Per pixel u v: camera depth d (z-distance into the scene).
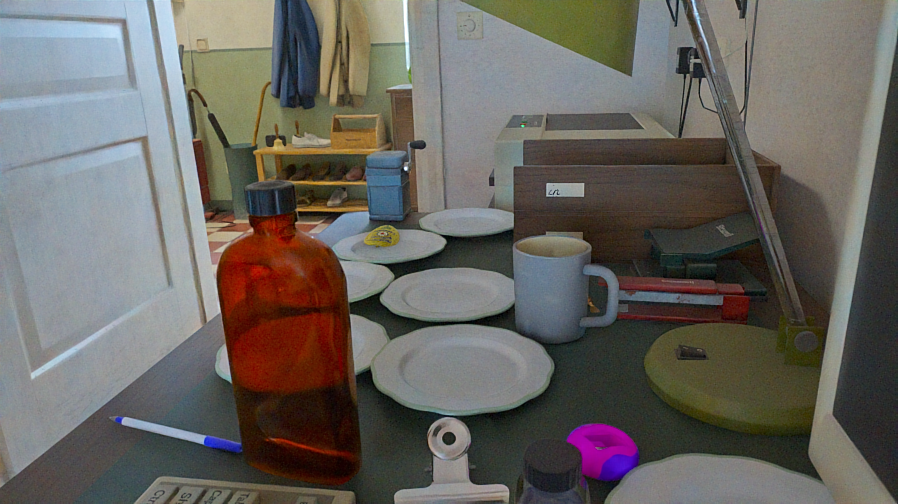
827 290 0.765
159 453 0.499
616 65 0.459
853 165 0.703
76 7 1.792
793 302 0.534
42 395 1.698
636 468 0.439
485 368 0.597
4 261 1.587
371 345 0.636
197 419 0.544
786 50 0.918
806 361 0.542
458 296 0.771
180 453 0.498
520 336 0.641
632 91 1.989
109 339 1.949
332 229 1.103
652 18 1.916
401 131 3.720
